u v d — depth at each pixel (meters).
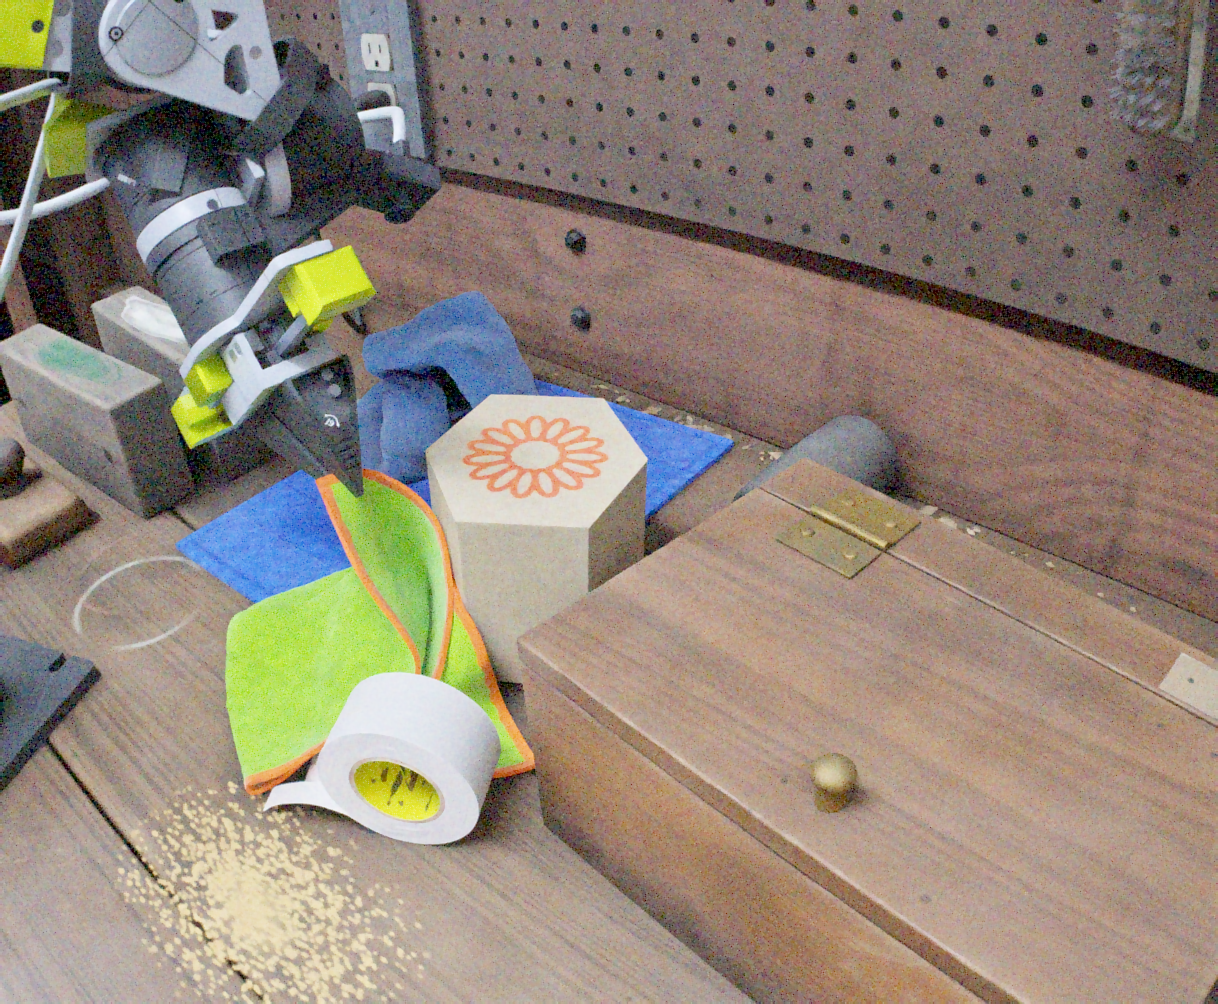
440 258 0.833
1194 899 0.261
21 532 0.613
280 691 0.512
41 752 0.487
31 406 0.708
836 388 0.626
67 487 0.652
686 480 0.650
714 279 0.650
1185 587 0.517
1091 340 0.494
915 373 0.581
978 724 0.328
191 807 0.457
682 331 0.691
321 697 0.500
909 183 0.509
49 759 0.483
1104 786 0.301
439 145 0.743
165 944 0.394
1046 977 0.249
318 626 0.534
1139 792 0.297
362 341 0.857
